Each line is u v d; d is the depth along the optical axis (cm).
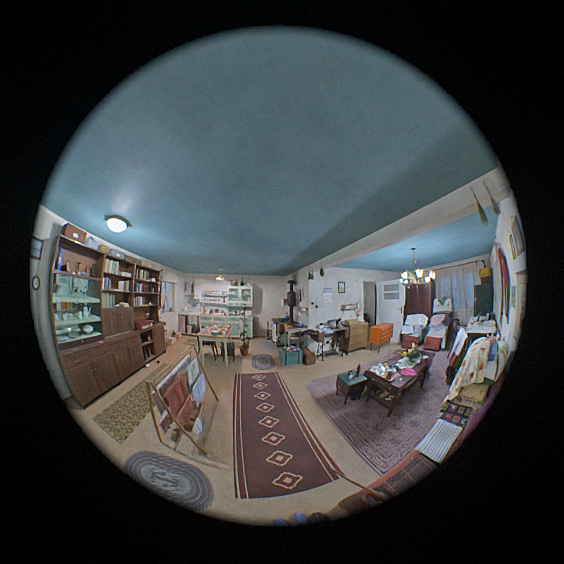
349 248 201.3
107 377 61.6
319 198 100.2
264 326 541.7
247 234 173.3
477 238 63.9
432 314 267.2
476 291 107.5
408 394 102.9
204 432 80.1
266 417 125.1
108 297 117.7
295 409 141.3
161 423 53.7
